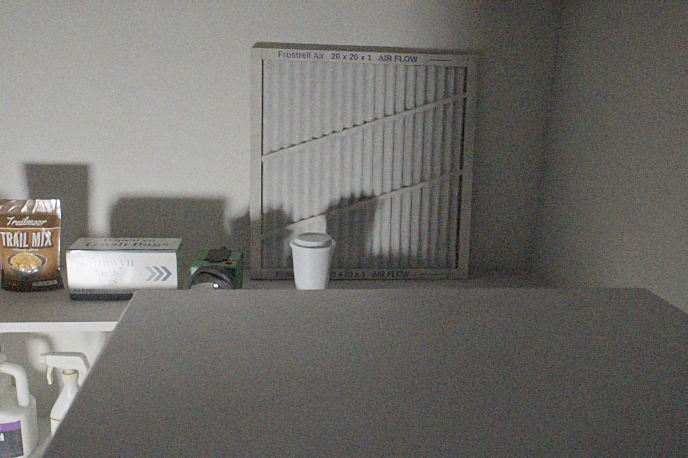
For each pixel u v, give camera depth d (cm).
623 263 111.8
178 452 46.6
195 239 141.0
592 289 84.5
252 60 129.8
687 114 94.9
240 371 59.0
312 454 47.0
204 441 48.1
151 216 138.6
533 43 137.3
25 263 122.8
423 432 50.3
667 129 99.7
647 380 60.1
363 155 136.6
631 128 109.6
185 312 72.2
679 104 96.8
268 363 60.8
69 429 49.0
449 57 134.1
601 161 119.5
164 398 53.9
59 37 127.0
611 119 116.1
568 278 132.4
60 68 128.6
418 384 57.8
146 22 128.0
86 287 121.2
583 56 126.6
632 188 109.2
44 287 125.6
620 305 79.1
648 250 104.5
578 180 128.3
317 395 55.3
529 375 60.2
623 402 55.9
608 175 117.0
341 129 135.0
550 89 140.4
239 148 136.7
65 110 130.8
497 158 143.4
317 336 67.1
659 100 101.8
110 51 128.7
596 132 121.4
